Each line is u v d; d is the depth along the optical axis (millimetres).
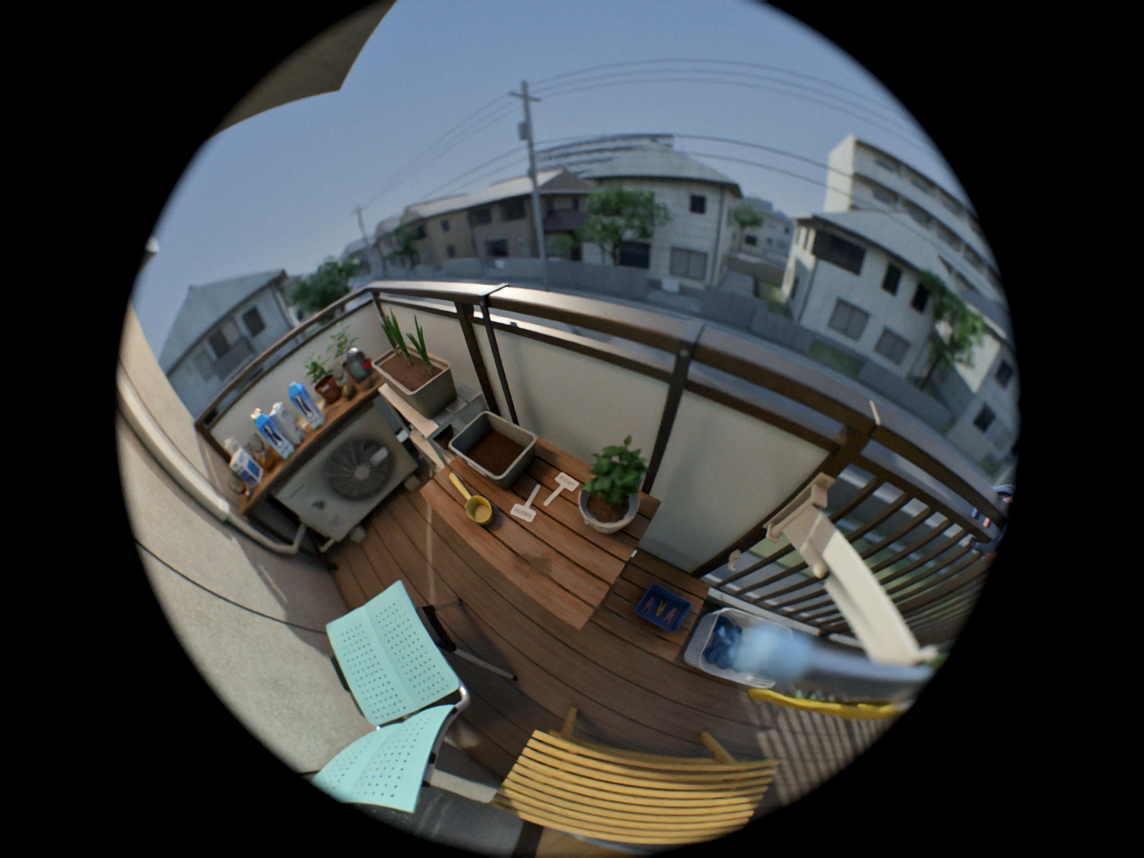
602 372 539
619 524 467
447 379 797
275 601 422
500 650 837
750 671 66
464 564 1149
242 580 321
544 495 639
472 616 952
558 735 440
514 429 708
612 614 666
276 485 693
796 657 58
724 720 462
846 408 233
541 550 536
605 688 694
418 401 734
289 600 507
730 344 340
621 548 526
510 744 485
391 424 1573
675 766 221
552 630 911
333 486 1052
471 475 693
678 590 693
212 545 259
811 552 253
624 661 780
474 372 905
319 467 928
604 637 873
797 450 349
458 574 1107
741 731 387
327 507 997
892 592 246
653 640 585
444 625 906
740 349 330
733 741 358
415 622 593
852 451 258
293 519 1007
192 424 375
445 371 769
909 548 203
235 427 636
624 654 804
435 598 1004
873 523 270
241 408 658
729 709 498
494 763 395
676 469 579
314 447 854
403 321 1074
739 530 562
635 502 517
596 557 516
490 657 809
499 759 415
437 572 1108
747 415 385
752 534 515
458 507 621
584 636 883
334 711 230
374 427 1167
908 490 189
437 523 1318
